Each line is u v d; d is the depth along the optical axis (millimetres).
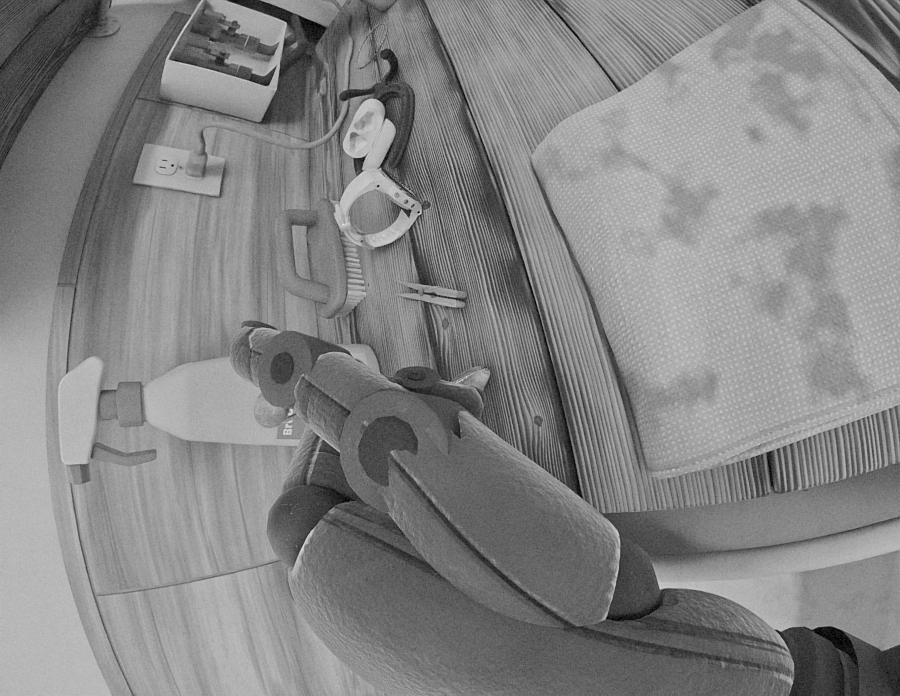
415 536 50
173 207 333
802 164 90
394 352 304
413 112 293
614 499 162
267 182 435
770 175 102
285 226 327
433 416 57
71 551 172
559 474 187
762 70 92
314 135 487
